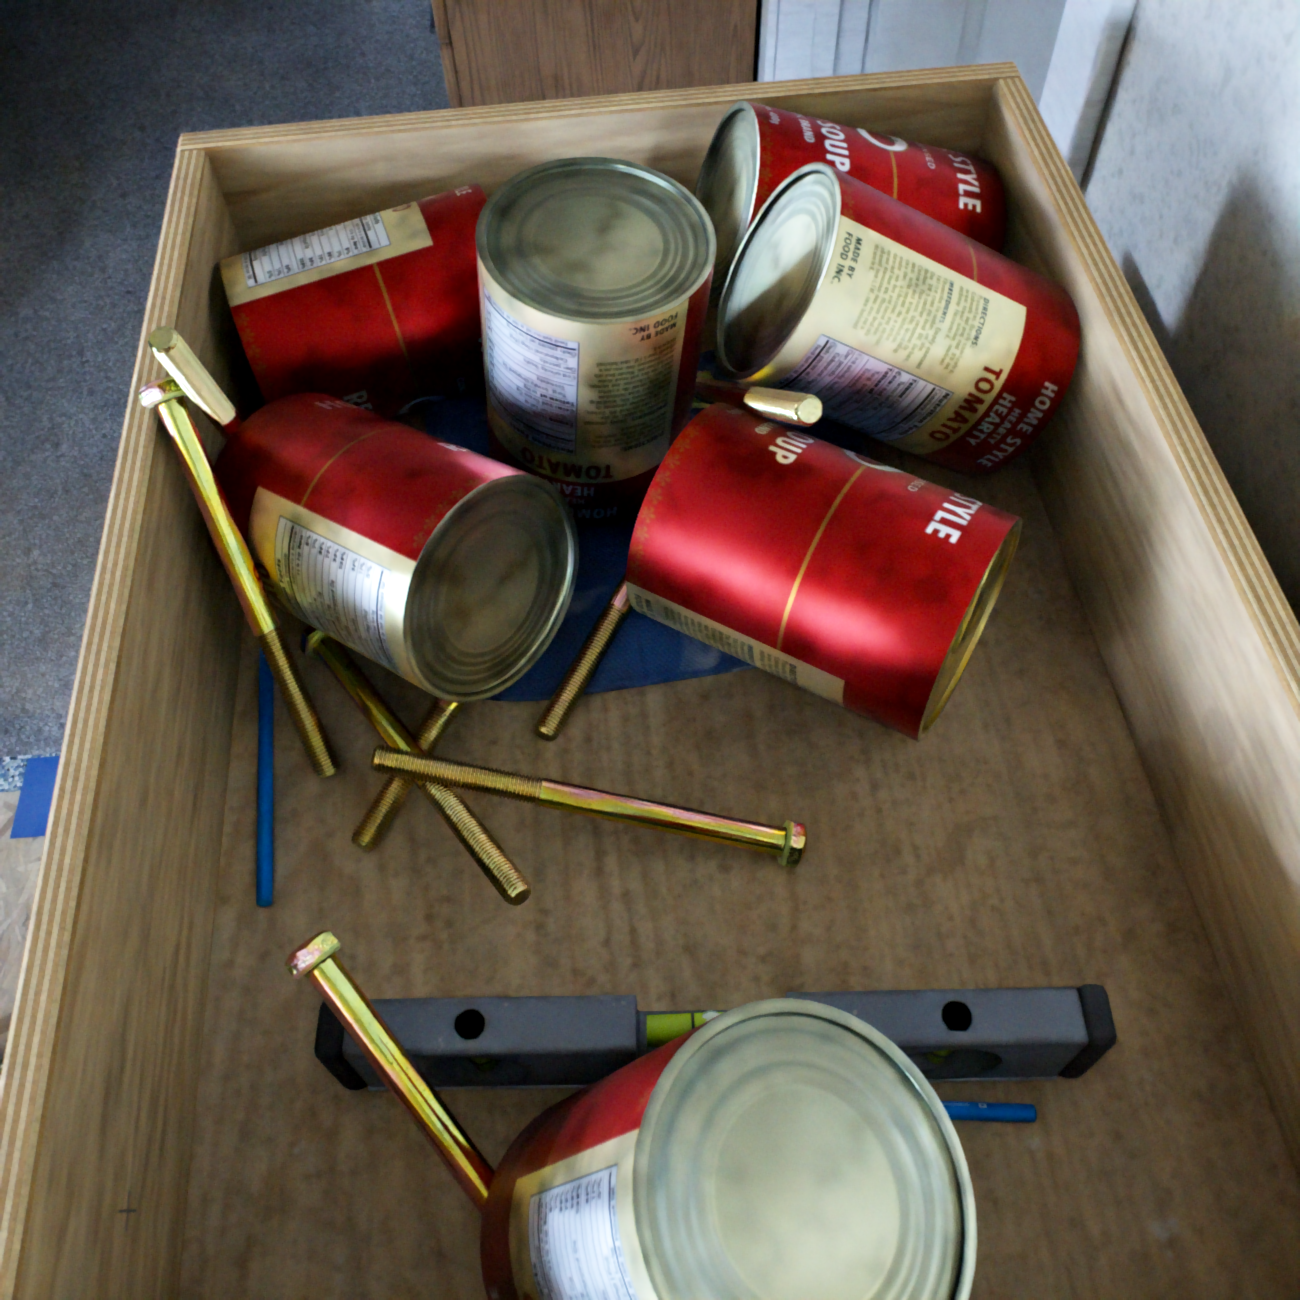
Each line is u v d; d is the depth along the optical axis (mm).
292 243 484
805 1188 252
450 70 1713
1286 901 346
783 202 447
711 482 391
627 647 461
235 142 496
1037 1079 370
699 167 527
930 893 407
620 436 435
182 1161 360
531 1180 296
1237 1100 366
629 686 453
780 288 430
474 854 389
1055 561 484
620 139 512
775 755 438
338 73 2306
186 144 496
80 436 1781
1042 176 468
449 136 502
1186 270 559
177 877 381
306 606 412
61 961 301
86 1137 300
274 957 401
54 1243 279
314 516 397
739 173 485
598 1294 251
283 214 525
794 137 467
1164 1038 378
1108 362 426
